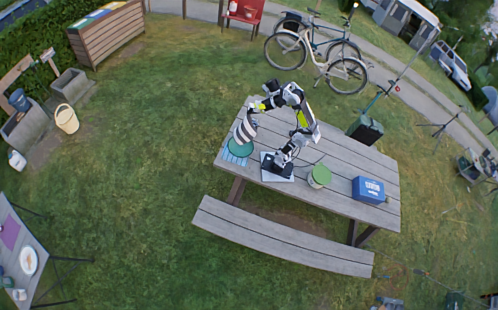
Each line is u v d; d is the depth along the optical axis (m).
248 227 1.344
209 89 2.626
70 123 1.821
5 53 1.166
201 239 1.637
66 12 1.860
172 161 1.997
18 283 0.538
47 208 1.425
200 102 2.478
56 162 1.715
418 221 1.983
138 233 1.558
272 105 0.885
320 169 1.199
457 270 1.540
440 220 2.024
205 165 2.031
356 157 1.446
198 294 1.368
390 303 1.366
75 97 2.253
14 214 0.772
